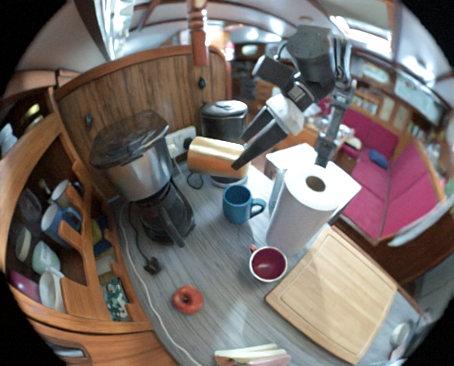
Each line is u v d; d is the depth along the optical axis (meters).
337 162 1.928
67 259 0.172
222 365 0.139
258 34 1.743
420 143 0.861
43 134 0.122
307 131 1.364
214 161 0.270
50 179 0.233
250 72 3.315
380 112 1.404
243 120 0.388
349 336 0.158
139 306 0.246
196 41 0.340
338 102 0.394
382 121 1.442
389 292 0.203
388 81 0.971
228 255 0.387
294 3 0.495
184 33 1.346
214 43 1.709
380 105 1.348
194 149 0.271
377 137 1.586
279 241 0.339
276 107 0.211
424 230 0.358
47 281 0.068
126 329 0.136
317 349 0.169
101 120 0.315
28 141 0.071
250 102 3.447
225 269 0.358
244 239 0.422
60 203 0.214
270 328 0.240
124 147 0.195
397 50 0.335
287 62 2.581
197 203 0.516
